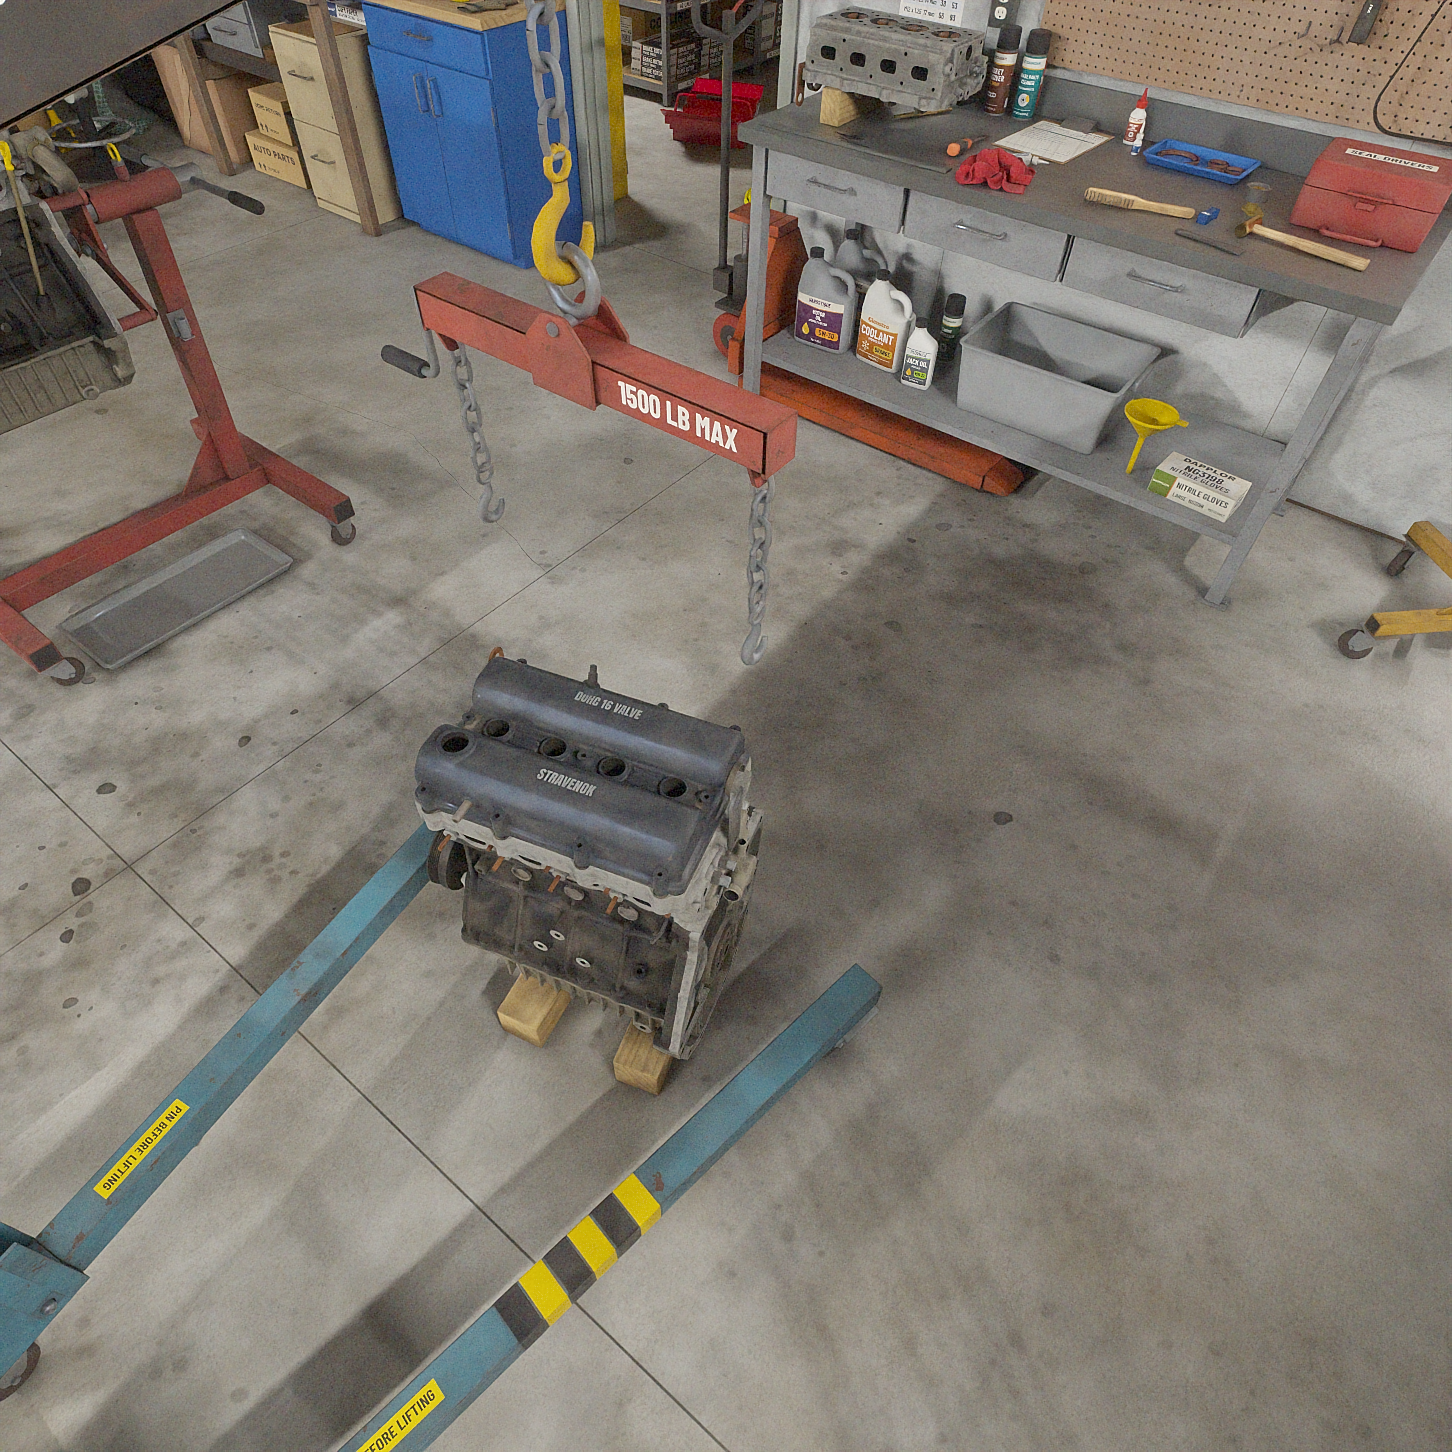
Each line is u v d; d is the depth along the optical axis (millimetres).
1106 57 2653
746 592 2726
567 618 2636
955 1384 1479
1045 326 3050
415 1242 1595
